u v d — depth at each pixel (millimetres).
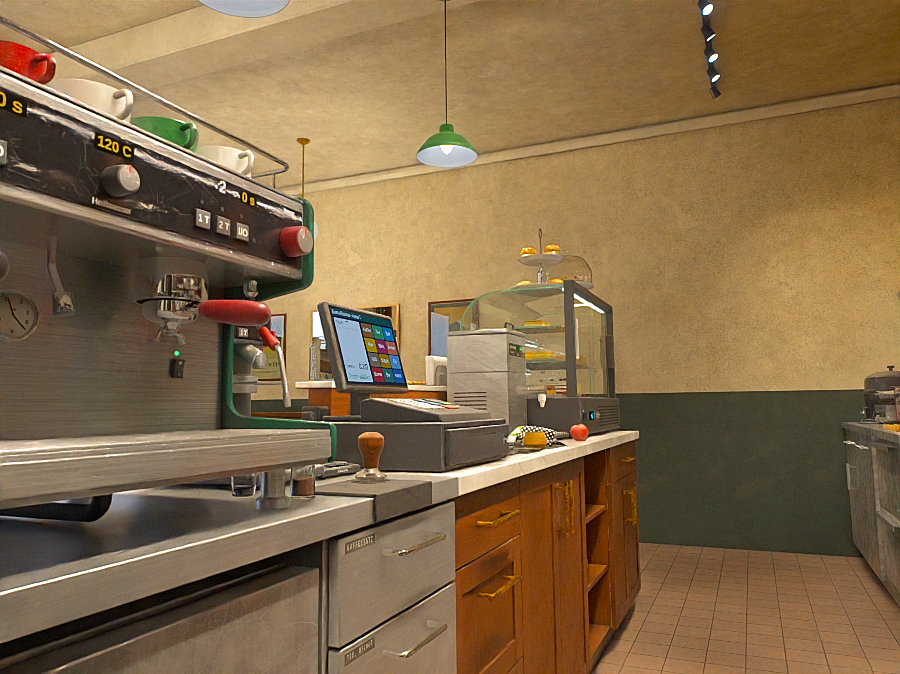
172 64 3858
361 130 5356
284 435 899
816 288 4796
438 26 3900
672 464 5078
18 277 795
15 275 791
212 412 1069
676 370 5126
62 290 751
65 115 686
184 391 1018
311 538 906
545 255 3038
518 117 5147
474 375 2700
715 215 5112
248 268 952
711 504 4946
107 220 728
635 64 4363
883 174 4693
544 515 1996
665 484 5085
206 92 4682
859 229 4722
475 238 5888
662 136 5322
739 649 2887
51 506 859
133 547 700
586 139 5474
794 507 4731
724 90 4741
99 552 678
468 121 5210
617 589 2947
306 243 1000
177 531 788
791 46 4164
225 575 906
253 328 1311
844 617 3297
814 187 4858
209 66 3885
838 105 4794
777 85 4675
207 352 1066
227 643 789
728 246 5055
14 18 3772
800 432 4757
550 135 5499
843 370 4685
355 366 1654
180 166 823
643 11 3774
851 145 4788
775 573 4158
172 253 855
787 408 4803
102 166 722
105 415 892
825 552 4633
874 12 3809
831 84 4669
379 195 6319
